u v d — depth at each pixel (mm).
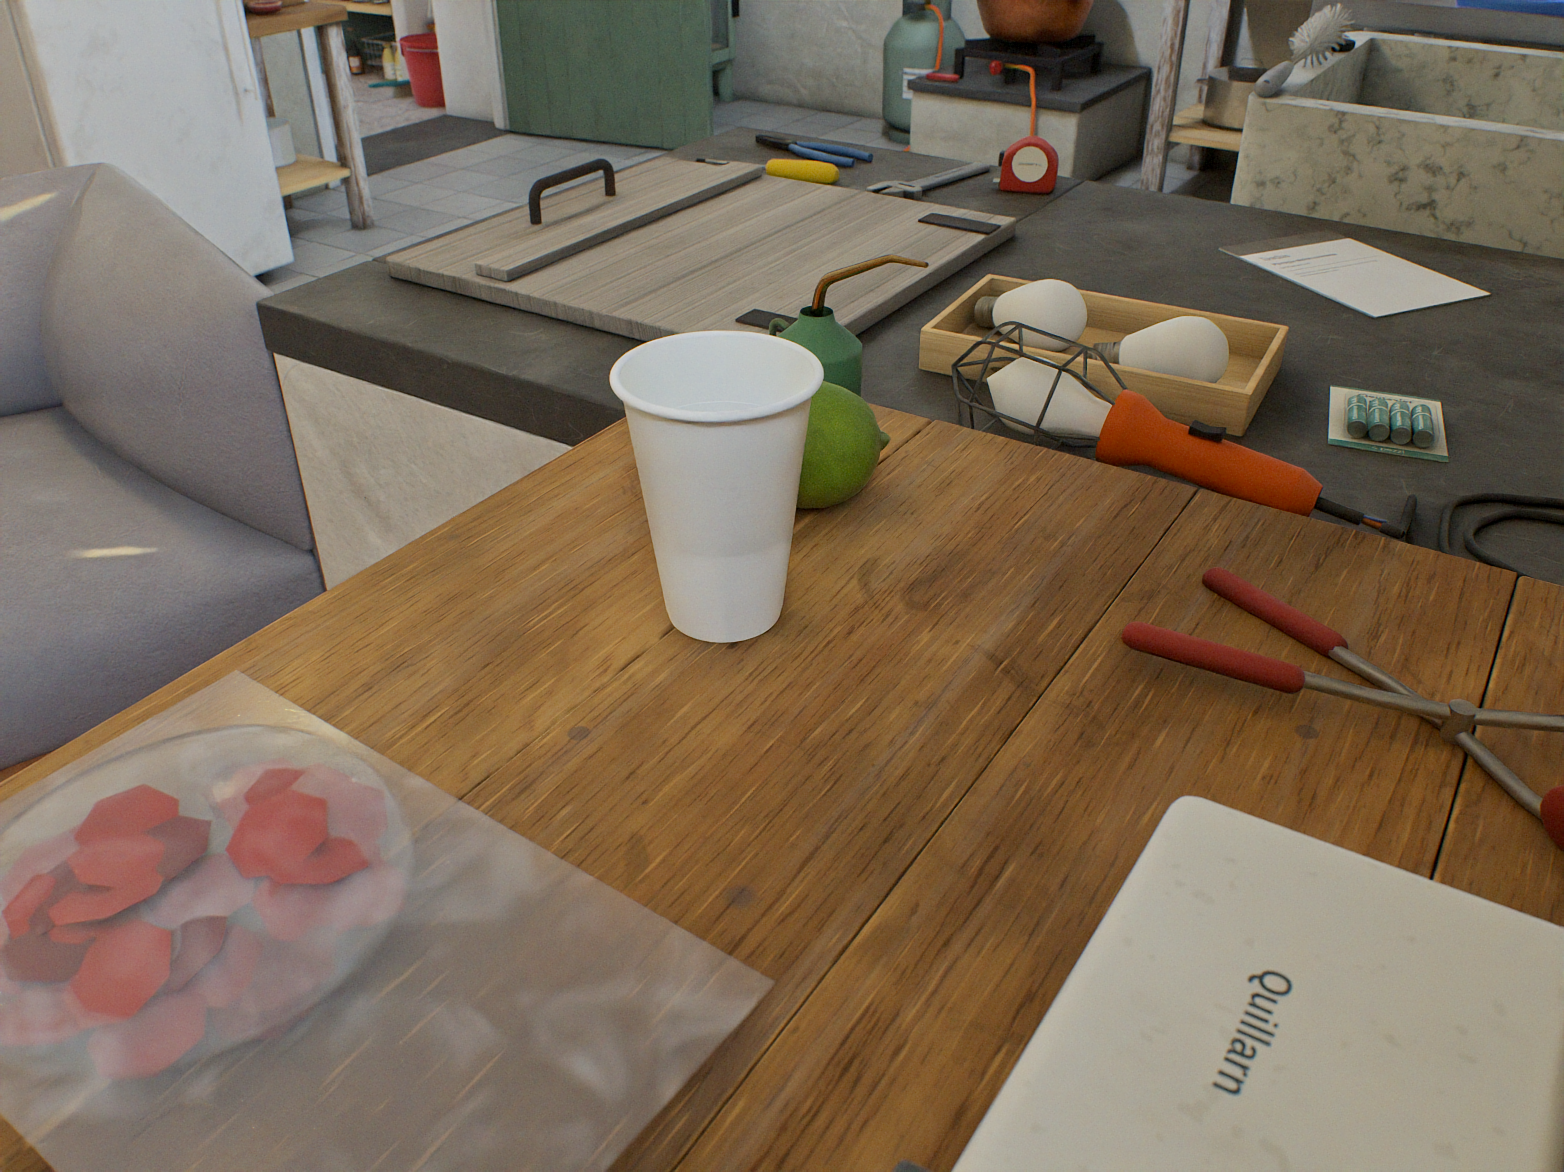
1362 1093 283
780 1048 366
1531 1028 296
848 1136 342
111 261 1461
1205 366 959
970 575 578
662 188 1423
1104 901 413
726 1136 342
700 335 526
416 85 5135
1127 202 1448
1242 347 1057
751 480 485
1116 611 554
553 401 1027
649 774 465
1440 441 936
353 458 1214
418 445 1149
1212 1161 270
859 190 1486
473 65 4874
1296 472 821
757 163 1587
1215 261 1277
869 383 1025
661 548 517
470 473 1127
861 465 602
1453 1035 295
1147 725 488
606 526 615
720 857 430
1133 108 4339
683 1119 346
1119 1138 275
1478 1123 276
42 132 2839
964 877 422
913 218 1328
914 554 594
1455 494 871
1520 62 1718
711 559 506
